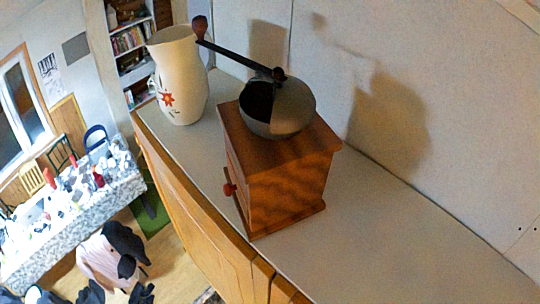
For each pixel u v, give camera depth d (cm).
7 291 83.4
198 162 41.2
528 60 16.5
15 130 157.6
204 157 42.1
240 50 57.3
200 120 49.4
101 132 243.9
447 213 35.7
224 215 34.4
